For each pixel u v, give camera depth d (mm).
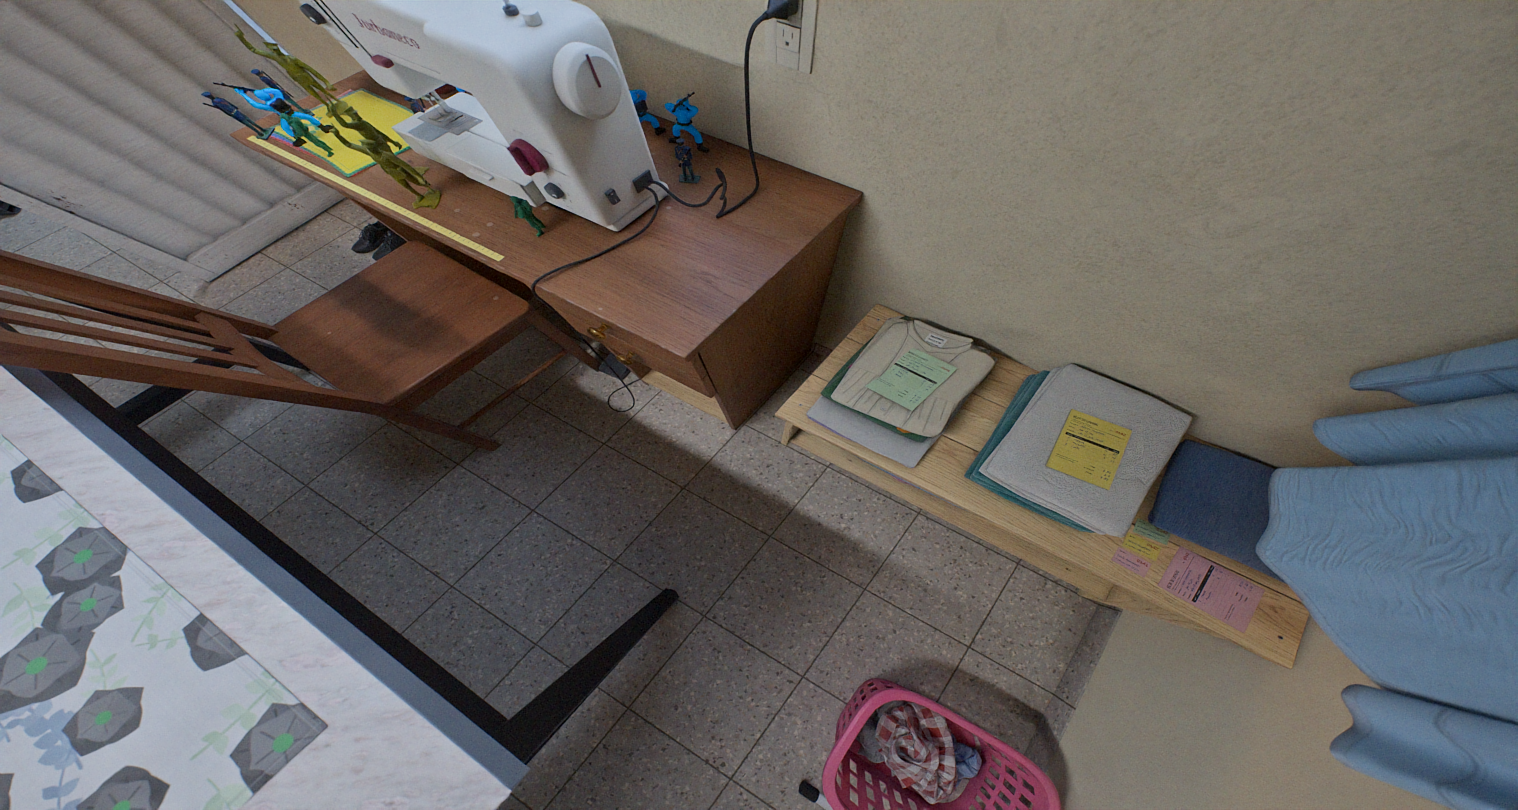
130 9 1085
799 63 540
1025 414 760
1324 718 626
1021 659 1053
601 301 594
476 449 1264
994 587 1119
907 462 791
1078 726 924
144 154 1237
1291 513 441
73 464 461
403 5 409
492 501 1203
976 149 533
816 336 1294
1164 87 395
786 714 1007
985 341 892
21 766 357
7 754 360
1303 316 522
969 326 872
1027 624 1084
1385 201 391
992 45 429
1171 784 719
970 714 1008
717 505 1201
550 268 617
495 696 1019
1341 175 390
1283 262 479
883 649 1061
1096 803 792
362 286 969
